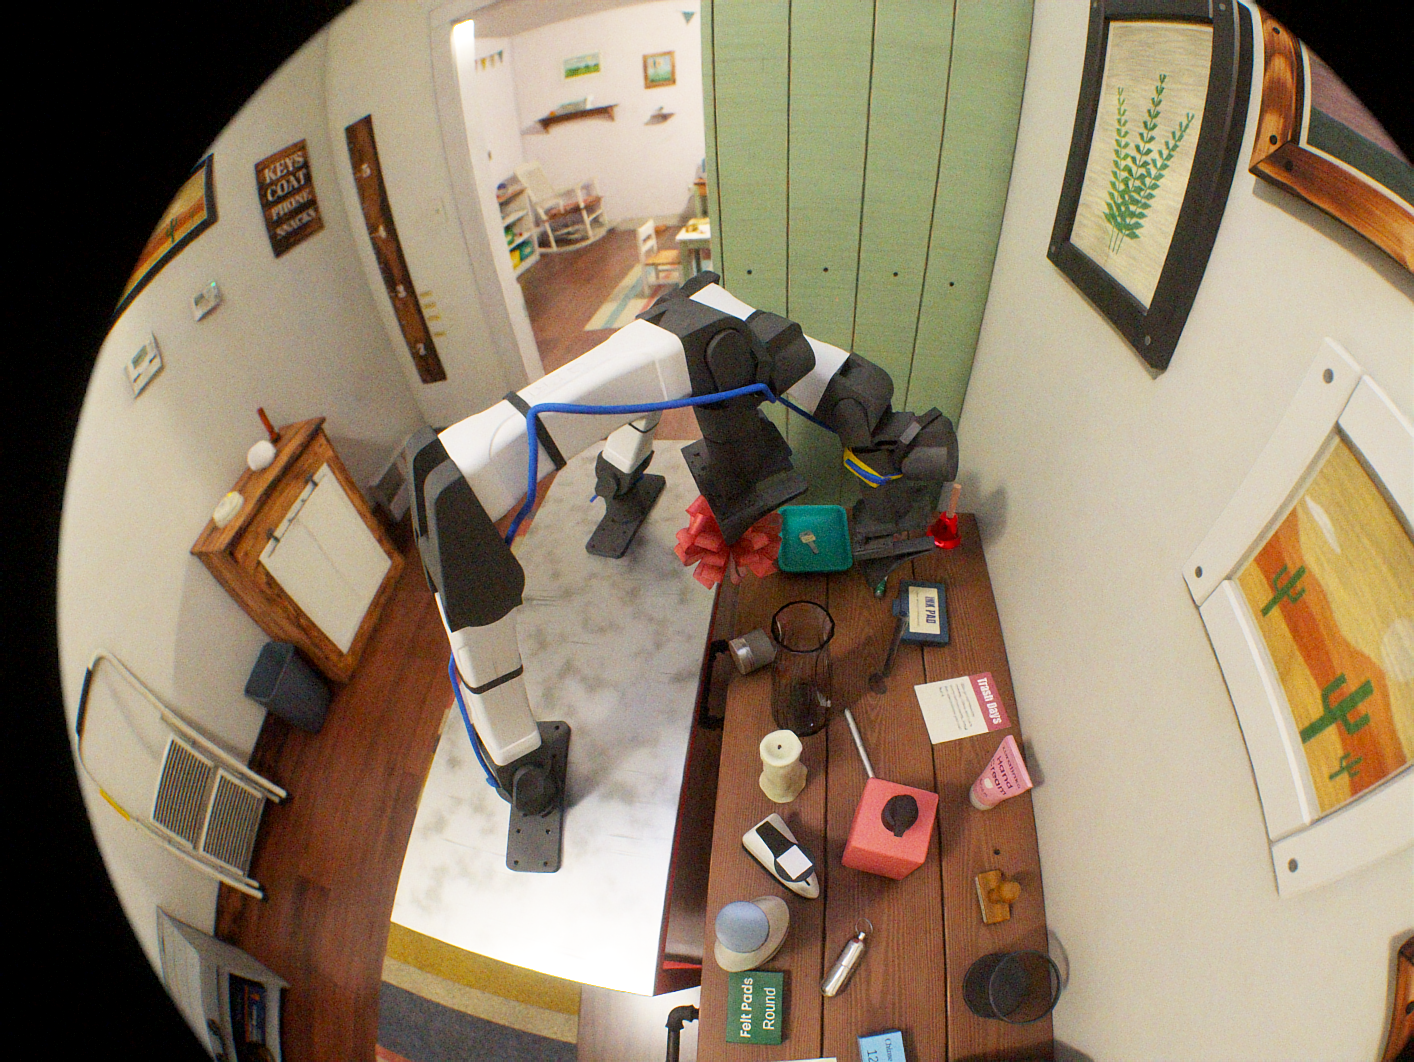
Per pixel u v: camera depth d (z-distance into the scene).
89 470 0.417
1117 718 0.473
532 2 1.903
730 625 1.806
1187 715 0.364
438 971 1.066
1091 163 0.421
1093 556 0.538
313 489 1.379
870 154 0.663
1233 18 0.113
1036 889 0.580
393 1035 0.910
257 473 1.174
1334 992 0.146
